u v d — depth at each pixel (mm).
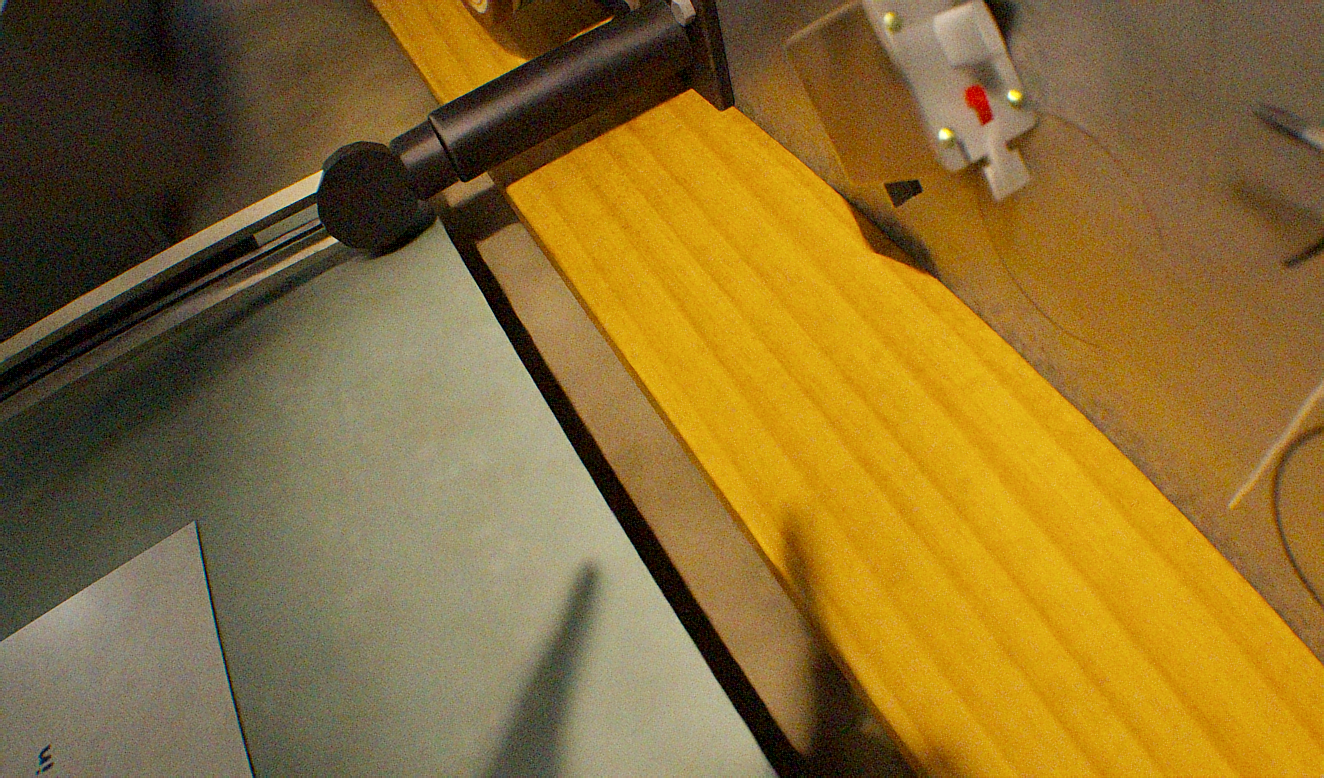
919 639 204
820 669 237
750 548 265
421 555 247
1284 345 146
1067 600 200
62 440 316
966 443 233
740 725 198
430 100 468
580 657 217
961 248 249
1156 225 167
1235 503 182
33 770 223
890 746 218
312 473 275
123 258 426
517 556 240
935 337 257
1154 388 194
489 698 215
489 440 267
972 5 161
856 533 225
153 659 242
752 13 288
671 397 266
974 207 231
